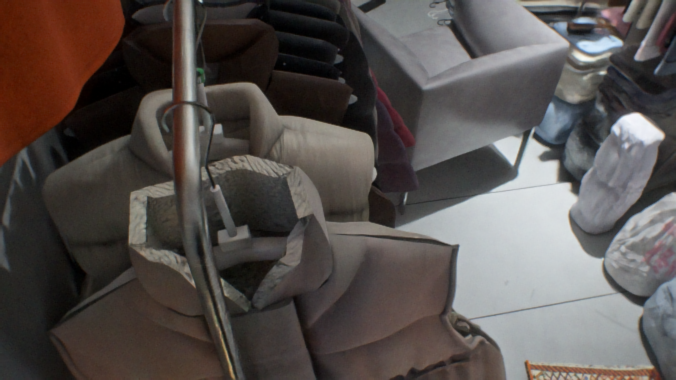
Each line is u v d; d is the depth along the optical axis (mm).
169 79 679
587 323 2168
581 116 2674
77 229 632
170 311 549
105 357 588
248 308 548
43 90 379
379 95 1380
